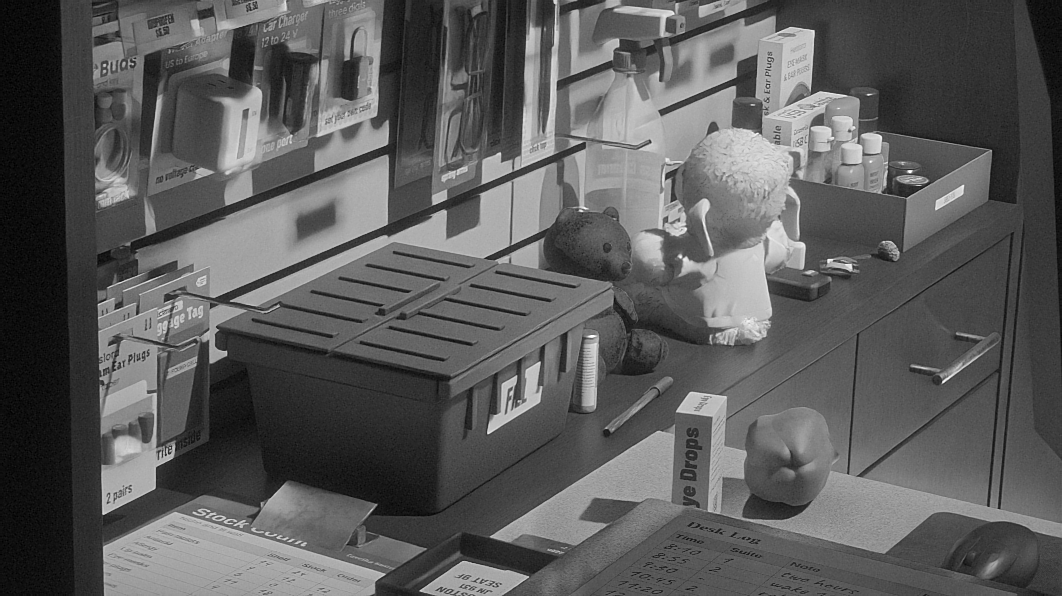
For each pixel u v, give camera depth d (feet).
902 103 10.210
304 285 7.480
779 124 9.863
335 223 7.959
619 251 7.987
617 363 8.259
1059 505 11.248
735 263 8.386
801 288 8.887
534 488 7.283
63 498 5.427
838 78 10.318
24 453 5.450
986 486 10.399
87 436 5.424
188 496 7.159
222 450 7.480
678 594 4.884
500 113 8.450
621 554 5.134
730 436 8.203
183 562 6.723
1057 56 5.135
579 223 7.985
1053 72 5.144
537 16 8.248
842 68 10.299
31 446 5.436
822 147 9.579
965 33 10.010
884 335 9.168
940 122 10.151
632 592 4.887
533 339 7.193
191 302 7.130
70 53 5.161
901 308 9.261
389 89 8.082
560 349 7.473
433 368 6.866
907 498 7.249
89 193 5.288
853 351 8.949
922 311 9.444
